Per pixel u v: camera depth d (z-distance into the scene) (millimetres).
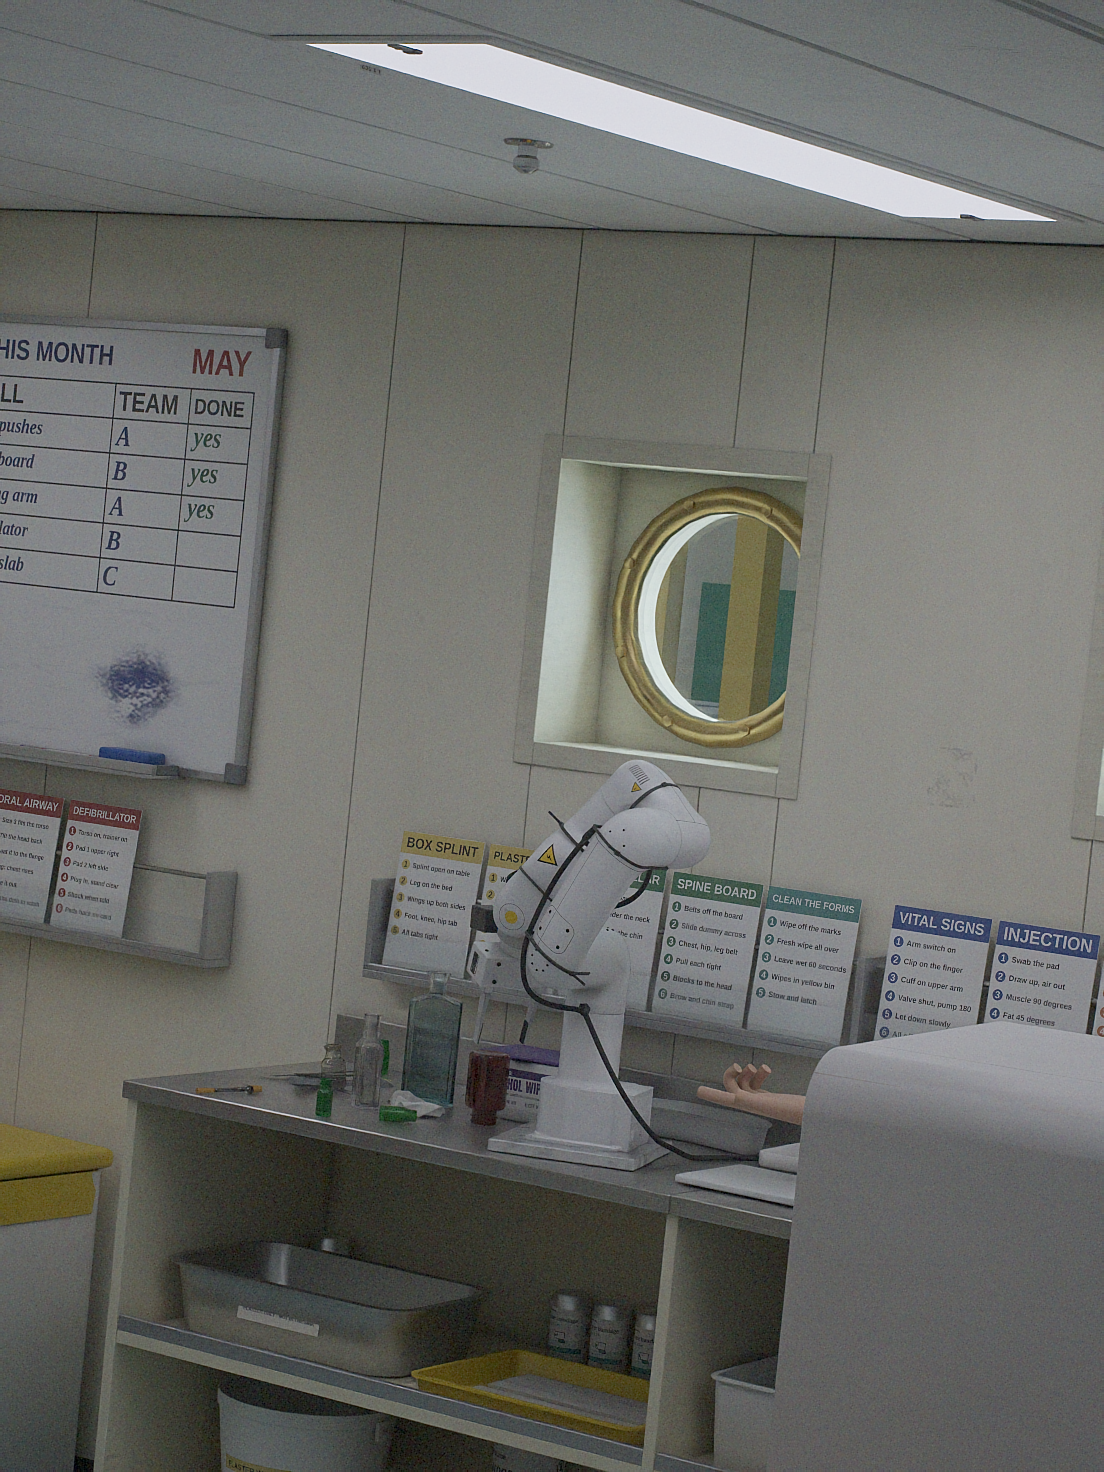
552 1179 4603
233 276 5559
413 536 5360
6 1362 5467
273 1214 5289
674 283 5113
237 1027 5530
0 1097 5798
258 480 5505
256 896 5514
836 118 3741
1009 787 4806
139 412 5639
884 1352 3433
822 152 4011
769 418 5022
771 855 5009
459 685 5309
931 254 4885
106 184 5240
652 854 4587
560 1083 4734
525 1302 5201
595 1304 5024
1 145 4841
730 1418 4543
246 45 3630
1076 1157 3340
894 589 4908
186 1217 5120
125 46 3723
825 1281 3464
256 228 5536
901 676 4900
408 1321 4870
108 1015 5674
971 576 4843
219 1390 5069
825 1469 3462
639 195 4678
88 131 4565
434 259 5347
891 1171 3431
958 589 4854
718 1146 4893
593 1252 5137
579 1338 5055
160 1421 5121
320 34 3501
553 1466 5056
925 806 4876
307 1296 4921
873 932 4917
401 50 3508
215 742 5543
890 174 4154
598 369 5182
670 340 5115
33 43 3774
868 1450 3440
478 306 5301
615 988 4730
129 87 4068
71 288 5743
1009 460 4814
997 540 4822
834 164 4111
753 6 3076
